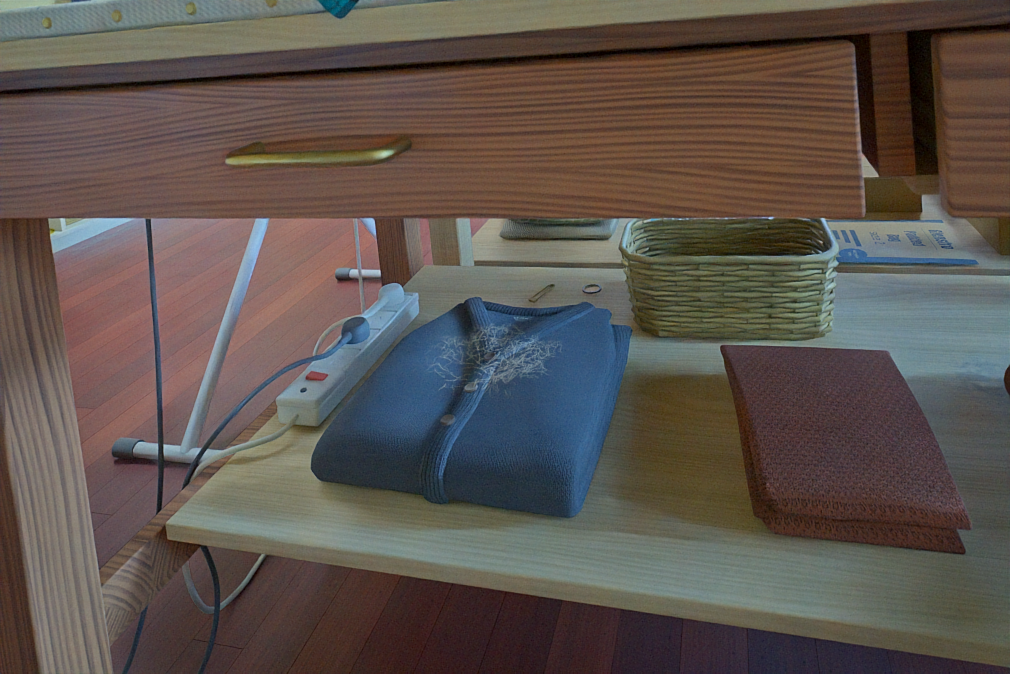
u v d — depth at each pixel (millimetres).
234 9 420
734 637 787
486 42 429
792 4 334
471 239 1403
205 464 765
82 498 599
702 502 639
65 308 1895
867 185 1459
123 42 441
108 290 1995
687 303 917
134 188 487
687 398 797
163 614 890
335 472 692
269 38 413
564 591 570
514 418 695
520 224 1519
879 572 550
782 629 524
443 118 420
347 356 896
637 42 404
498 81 409
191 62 488
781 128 369
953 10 360
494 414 710
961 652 492
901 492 578
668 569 571
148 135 480
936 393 763
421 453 667
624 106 390
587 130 397
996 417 715
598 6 359
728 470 677
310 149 447
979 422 710
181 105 470
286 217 456
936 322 907
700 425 747
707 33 393
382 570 615
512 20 372
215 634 800
